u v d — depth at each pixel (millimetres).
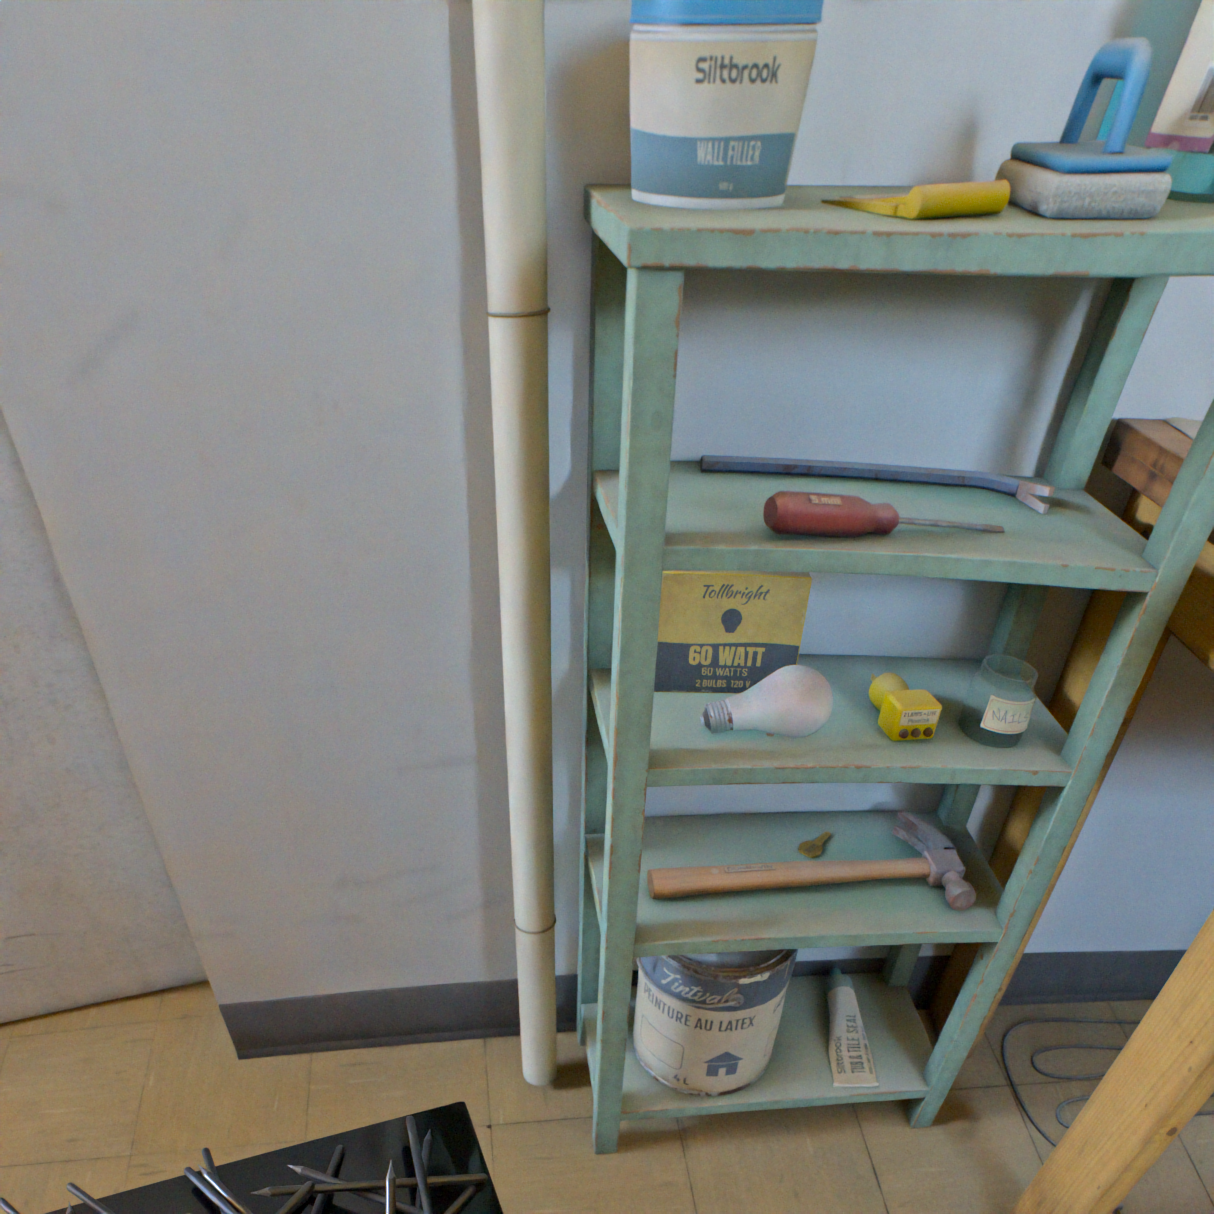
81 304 557
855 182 547
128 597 730
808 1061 1136
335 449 657
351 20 475
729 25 409
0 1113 1188
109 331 571
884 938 898
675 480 654
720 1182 1133
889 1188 1129
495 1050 1247
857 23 495
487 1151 1157
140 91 487
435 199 535
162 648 774
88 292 552
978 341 626
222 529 696
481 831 993
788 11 409
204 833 949
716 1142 1166
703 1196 1122
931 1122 1172
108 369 588
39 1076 1223
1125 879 1123
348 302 575
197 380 602
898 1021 1176
